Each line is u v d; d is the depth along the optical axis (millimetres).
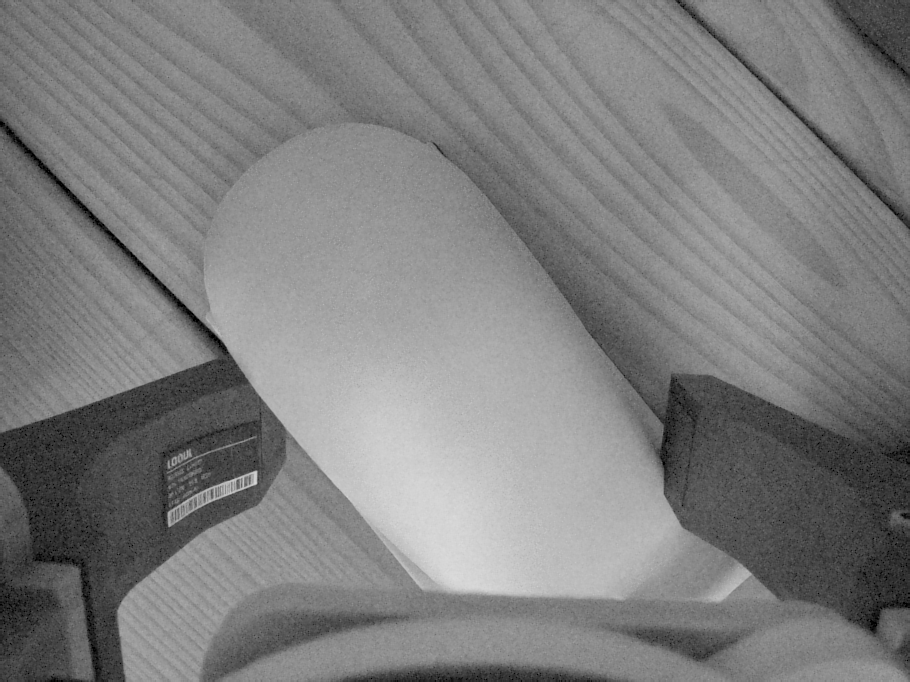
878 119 179
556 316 120
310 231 109
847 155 179
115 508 96
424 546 123
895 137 179
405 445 112
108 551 72
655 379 170
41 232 162
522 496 121
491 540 123
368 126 123
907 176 178
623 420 130
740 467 117
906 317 176
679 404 135
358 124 124
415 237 108
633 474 134
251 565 160
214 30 169
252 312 109
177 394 114
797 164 176
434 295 108
